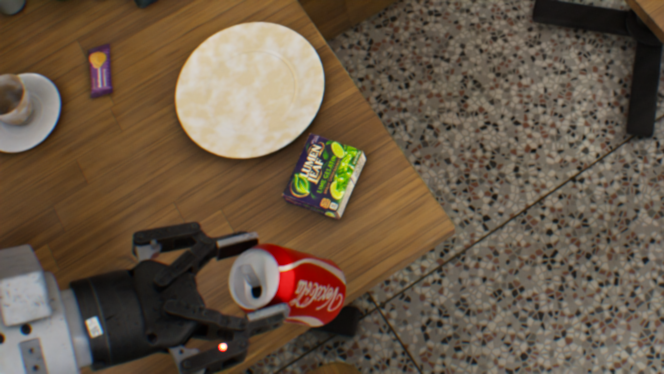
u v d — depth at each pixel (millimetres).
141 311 686
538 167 1950
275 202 1119
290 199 1098
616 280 1833
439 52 2081
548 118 2006
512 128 1993
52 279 666
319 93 1173
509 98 2028
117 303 678
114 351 673
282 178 1134
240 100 1176
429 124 1995
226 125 1159
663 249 1866
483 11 2136
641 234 1881
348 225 1107
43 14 1244
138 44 1223
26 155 1139
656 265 1849
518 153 1965
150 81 1196
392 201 1123
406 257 1090
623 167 1953
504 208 1904
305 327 1058
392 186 1133
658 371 1744
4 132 1144
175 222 1102
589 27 2084
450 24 2118
